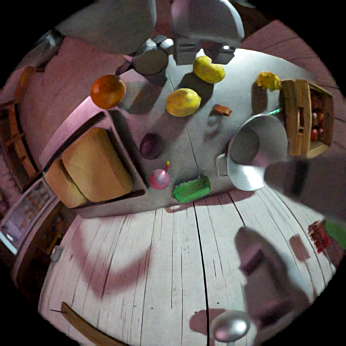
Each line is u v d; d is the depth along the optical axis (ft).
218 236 1.019
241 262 0.168
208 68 0.556
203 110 0.939
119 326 0.290
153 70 0.480
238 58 0.557
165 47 0.832
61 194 1.382
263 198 1.127
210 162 1.246
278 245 0.603
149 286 0.741
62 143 0.979
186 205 1.573
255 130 0.964
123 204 1.678
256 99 0.791
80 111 0.889
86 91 2.648
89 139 0.900
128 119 0.997
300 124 0.675
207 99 0.874
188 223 1.304
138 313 0.472
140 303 0.578
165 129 1.059
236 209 1.243
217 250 0.894
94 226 1.761
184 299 0.567
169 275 0.816
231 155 1.164
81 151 0.966
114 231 1.532
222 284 0.589
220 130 1.038
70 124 0.957
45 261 6.043
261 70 0.568
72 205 1.526
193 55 0.273
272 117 0.611
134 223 1.592
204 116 0.971
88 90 2.642
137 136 1.099
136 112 0.961
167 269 0.879
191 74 0.743
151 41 0.661
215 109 0.883
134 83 0.793
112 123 0.910
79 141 0.910
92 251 1.241
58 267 0.896
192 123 1.018
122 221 1.687
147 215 1.662
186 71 0.728
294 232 0.575
